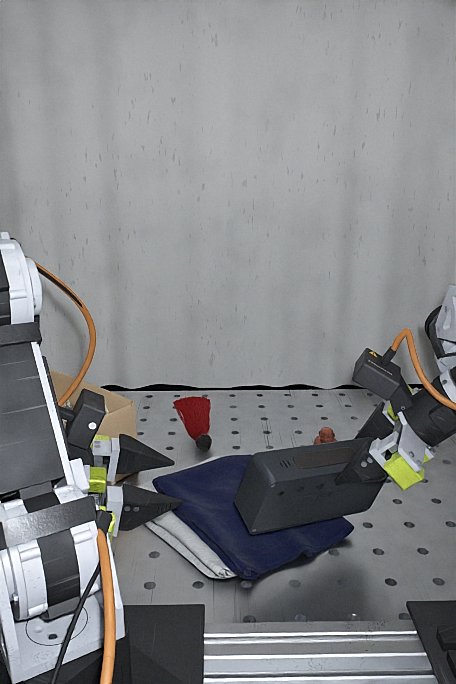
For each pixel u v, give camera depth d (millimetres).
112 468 635
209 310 1124
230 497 760
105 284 1125
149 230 1095
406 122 1027
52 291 1117
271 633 531
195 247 1090
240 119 1027
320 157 1049
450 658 487
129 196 1061
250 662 508
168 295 1132
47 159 1045
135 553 698
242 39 990
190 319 1137
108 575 380
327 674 519
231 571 659
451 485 836
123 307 1122
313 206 1077
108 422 804
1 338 440
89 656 417
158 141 1046
